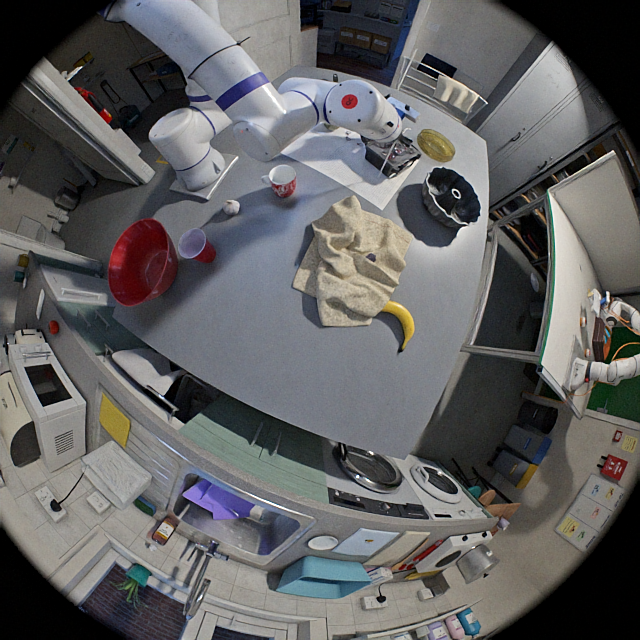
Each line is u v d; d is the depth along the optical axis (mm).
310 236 652
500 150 780
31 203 774
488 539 406
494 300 1442
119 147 927
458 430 1401
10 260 401
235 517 632
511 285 1448
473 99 533
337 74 694
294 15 458
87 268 1215
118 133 879
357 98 210
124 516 393
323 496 599
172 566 304
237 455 631
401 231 647
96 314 779
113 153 914
